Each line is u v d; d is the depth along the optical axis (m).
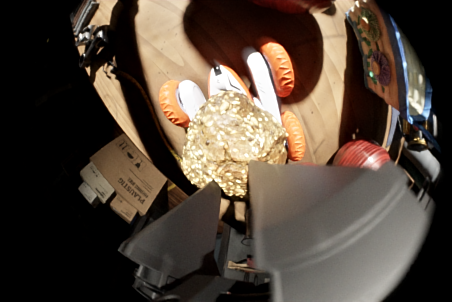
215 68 0.107
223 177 0.104
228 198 0.275
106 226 2.405
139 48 0.119
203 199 0.077
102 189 0.801
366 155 0.093
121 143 1.183
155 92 0.164
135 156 1.303
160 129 0.197
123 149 1.183
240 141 0.098
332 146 0.171
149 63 0.136
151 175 1.397
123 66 0.135
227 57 0.129
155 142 0.218
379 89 0.061
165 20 0.094
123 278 1.658
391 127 0.104
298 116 0.158
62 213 1.024
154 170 1.470
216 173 0.105
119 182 0.990
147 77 0.150
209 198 0.082
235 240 1.805
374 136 0.135
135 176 1.197
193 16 0.093
